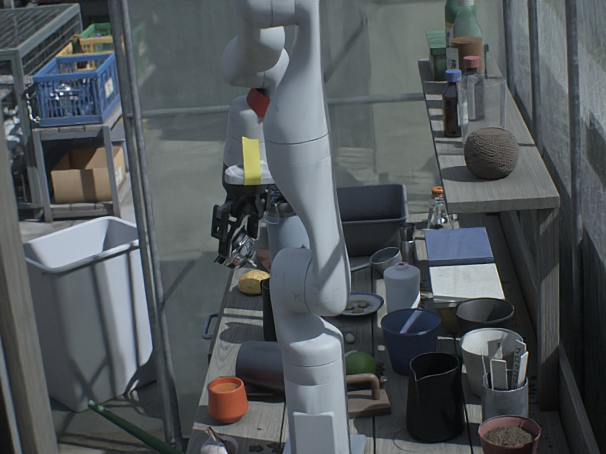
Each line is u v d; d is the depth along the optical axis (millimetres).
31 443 1153
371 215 2824
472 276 2276
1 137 1100
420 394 1830
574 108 1975
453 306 2180
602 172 1878
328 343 1724
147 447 3503
